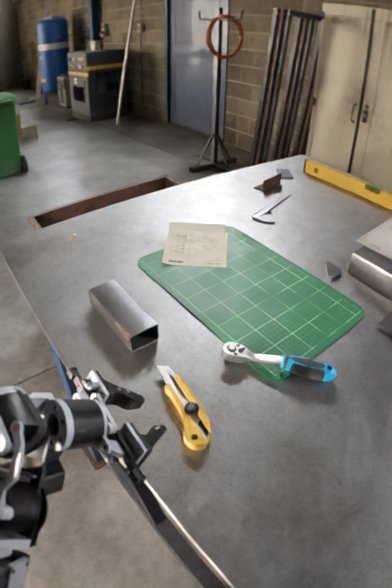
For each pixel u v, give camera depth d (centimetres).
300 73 262.5
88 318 73.2
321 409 56.9
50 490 38.8
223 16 281.1
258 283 82.2
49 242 95.6
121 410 56.8
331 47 241.1
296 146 327.8
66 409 36.9
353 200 120.0
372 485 45.9
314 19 231.2
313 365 60.1
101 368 63.4
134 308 69.6
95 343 68.0
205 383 61.4
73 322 72.2
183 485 47.3
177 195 117.9
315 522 42.4
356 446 51.2
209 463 50.0
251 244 94.8
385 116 233.3
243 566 38.3
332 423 54.7
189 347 67.7
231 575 37.5
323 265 88.6
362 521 41.8
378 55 214.8
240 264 87.8
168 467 49.4
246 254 91.1
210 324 72.0
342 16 220.8
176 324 72.3
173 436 53.5
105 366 63.8
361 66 229.3
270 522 42.8
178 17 427.7
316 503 44.6
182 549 94.7
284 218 107.1
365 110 243.4
